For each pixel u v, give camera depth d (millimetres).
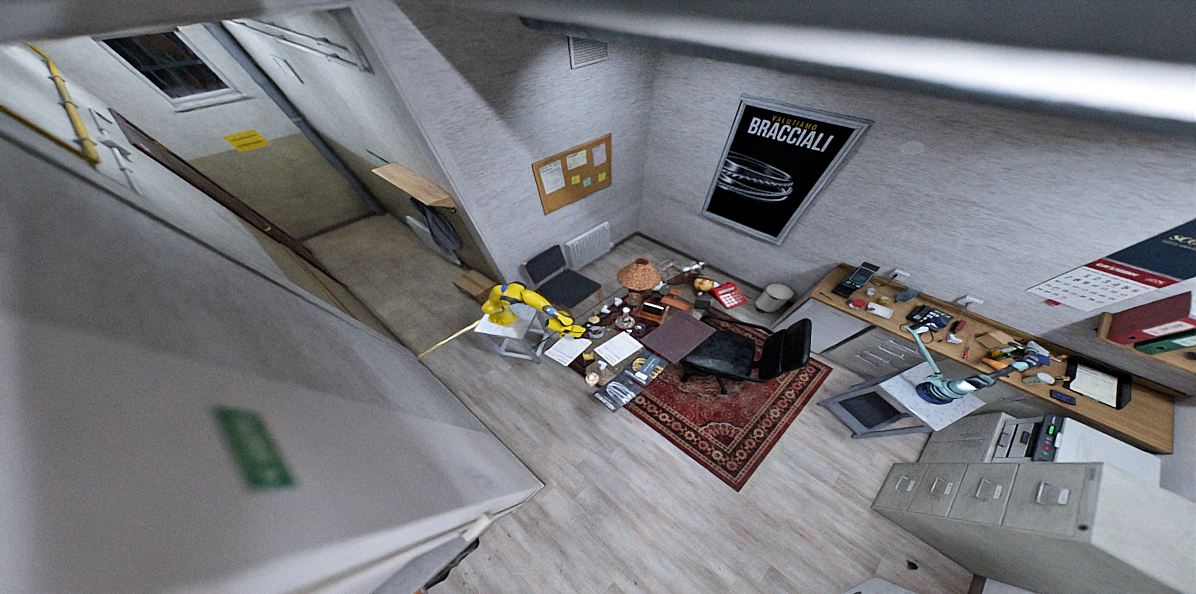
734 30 314
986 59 234
